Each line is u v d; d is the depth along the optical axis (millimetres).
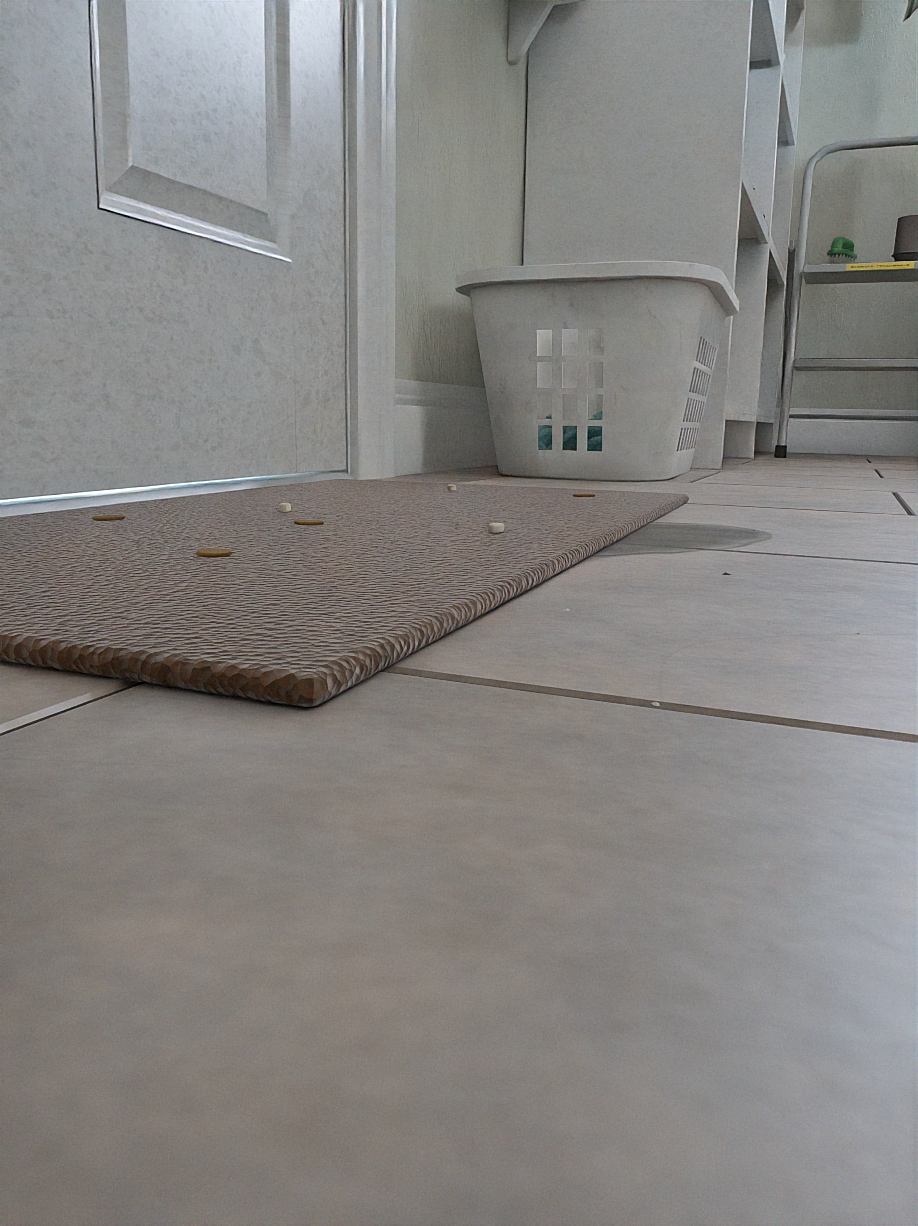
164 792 186
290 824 172
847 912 143
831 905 146
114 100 734
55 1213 86
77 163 699
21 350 671
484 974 126
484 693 258
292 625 296
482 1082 105
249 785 190
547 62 1551
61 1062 107
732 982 125
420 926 138
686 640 324
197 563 418
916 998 121
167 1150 94
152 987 122
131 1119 98
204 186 841
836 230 2538
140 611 314
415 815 177
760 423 2699
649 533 633
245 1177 91
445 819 176
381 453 1176
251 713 237
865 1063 109
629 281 1105
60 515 612
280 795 186
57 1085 103
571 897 147
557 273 1116
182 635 280
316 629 291
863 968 128
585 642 319
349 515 635
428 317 1308
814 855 163
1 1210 86
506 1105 102
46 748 209
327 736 221
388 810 179
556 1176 92
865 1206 88
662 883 152
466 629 336
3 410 662
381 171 1102
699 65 1458
